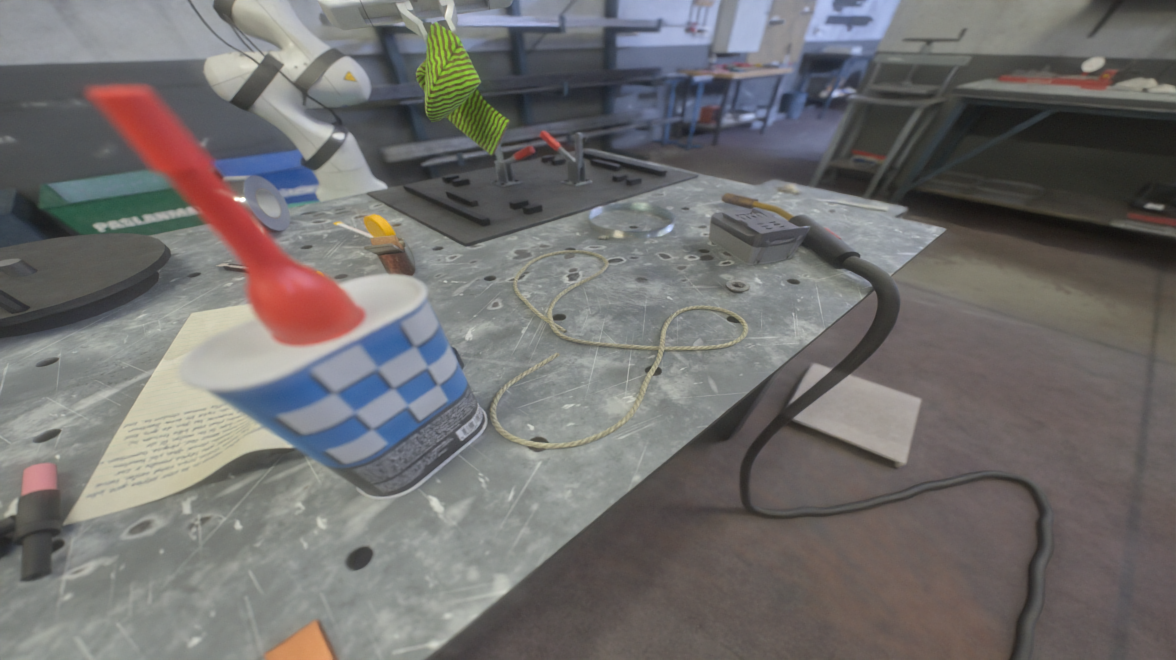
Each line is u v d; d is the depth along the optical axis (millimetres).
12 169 1775
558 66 3105
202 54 1918
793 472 1100
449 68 422
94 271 434
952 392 1344
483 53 2705
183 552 235
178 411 321
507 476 275
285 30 691
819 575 893
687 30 3655
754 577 890
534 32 2586
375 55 2341
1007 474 1075
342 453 205
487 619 826
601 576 891
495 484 271
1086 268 2042
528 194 723
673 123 4356
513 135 2963
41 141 1778
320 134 792
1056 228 2453
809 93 5454
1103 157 2321
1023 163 2553
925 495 1047
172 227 1894
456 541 240
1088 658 776
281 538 242
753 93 4948
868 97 2467
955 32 2416
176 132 112
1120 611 839
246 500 261
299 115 761
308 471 278
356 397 189
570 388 343
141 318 425
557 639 799
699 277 496
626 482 272
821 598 857
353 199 721
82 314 420
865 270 471
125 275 427
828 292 468
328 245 568
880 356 1491
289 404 165
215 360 160
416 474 262
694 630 811
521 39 2725
